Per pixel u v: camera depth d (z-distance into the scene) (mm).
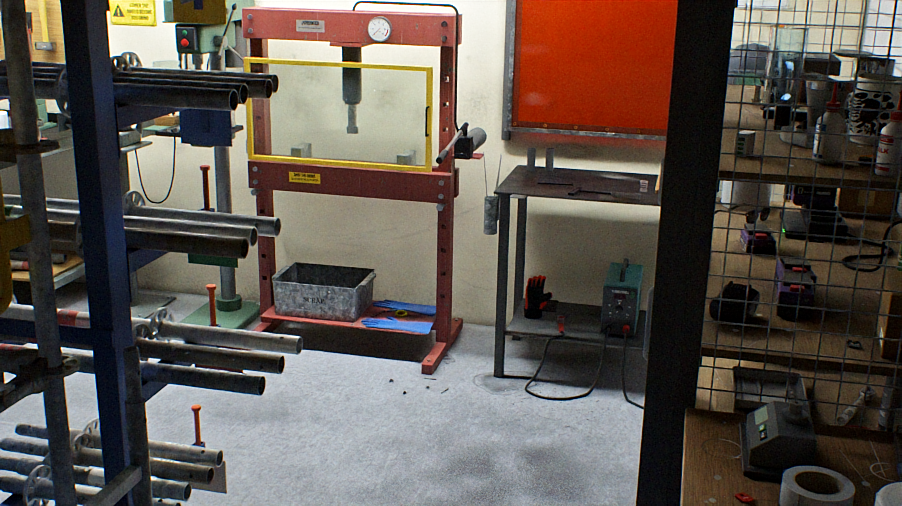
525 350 4682
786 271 2350
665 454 2127
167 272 5338
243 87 2285
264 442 3771
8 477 2632
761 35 4287
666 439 2117
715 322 2035
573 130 4548
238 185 5091
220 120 2636
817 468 1709
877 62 2460
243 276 5233
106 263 2203
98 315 2247
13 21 1975
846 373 3011
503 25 4540
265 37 4365
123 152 4753
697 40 1875
